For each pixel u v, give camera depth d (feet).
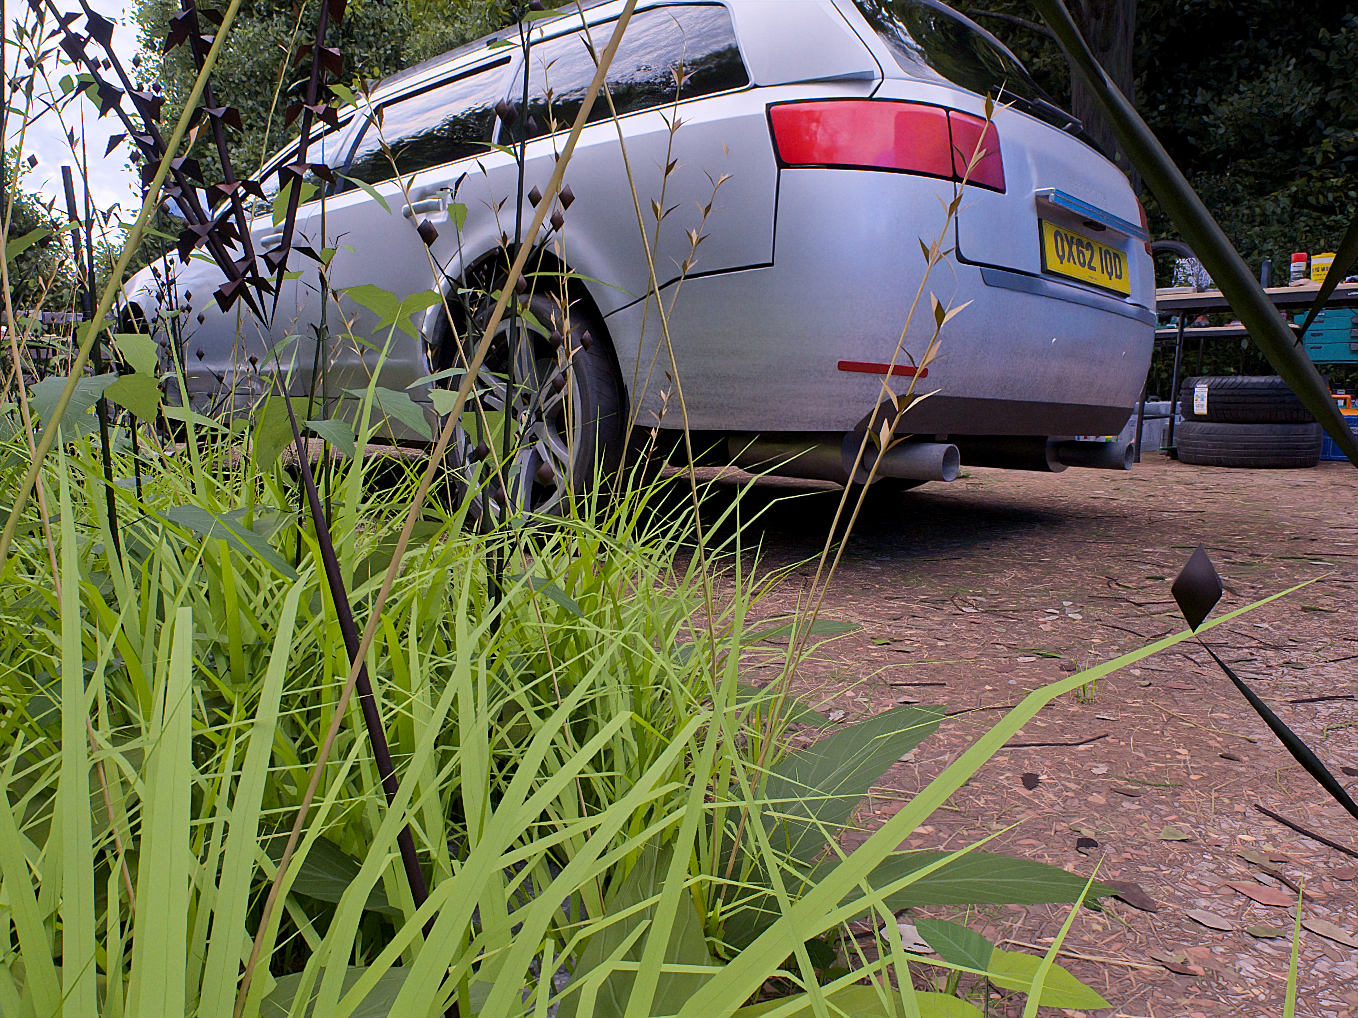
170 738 0.798
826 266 6.227
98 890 1.522
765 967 0.550
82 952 0.628
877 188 6.183
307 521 3.027
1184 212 0.276
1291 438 14.482
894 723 2.555
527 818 0.853
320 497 4.219
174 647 0.929
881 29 8.355
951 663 4.673
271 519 2.772
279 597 2.025
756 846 2.220
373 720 0.973
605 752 2.602
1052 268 7.047
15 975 1.246
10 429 6.147
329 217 10.149
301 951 1.892
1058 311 7.087
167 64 83.426
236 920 0.764
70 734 0.687
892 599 6.110
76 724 0.693
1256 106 32.525
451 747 1.871
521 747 1.981
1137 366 8.552
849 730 2.553
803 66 6.464
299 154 1.004
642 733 2.166
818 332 6.312
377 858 0.755
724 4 7.074
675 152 6.795
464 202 8.369
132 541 2.604
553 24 8.754
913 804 0.583
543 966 0.958
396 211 9.163
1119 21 29.708
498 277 8.536
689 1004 0.554
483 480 2.583
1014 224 6.653
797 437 7.126
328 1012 0.706
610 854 0.879
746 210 6.414
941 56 8.917
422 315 8.788
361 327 9.589
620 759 2.331
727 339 6.583
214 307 12.096
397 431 9.516
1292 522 9.125
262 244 11.004
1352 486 12.062
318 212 10.393
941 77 9.526
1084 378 7.670
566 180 7.468
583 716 2.627
